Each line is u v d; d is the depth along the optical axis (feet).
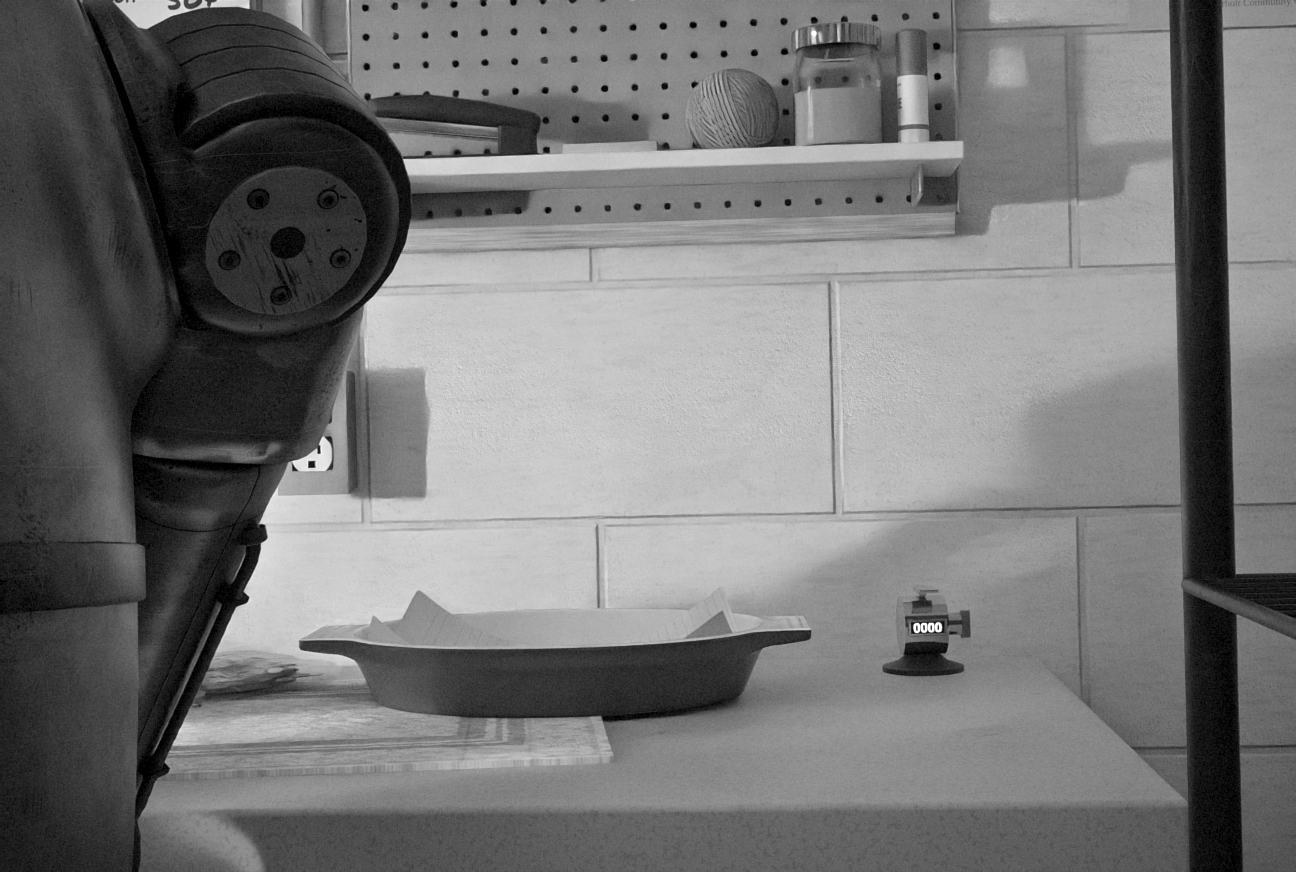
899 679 4.585
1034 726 3.854
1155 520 5.061
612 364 5.158
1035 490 5.083
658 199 5.087
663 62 5.085
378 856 3.184
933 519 5.101
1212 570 2.877
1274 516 5.040
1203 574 2.881
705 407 5.142
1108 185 5.068
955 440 5.097
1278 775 5.041
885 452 5.109
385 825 3.183
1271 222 5.040
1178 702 5.058
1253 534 5.044
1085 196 5.072
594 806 3.165
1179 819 3.094
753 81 4.806
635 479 5.155
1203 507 2.879
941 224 5.037
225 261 2.157
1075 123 5.074
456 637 4.644
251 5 5.224
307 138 2.136
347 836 3.187
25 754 1.722
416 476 5.195
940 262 5.099
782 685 4.530
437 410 5.191
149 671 2.522
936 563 5.101
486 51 5.118
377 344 5.202
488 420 5.182
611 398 5.159
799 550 5.125
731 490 5.137
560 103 5.104
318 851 3.190
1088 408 5.073
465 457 5.186
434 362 5.191
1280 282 5.038
